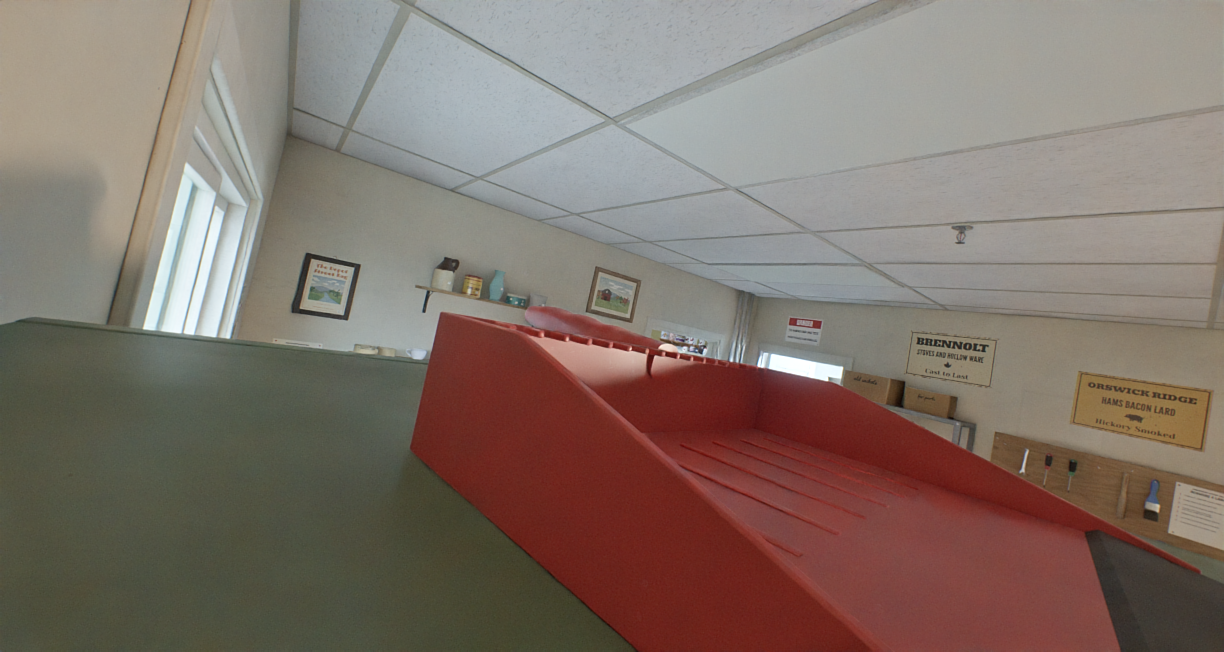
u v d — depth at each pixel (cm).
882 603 10.2
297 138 230.5
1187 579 16.8
